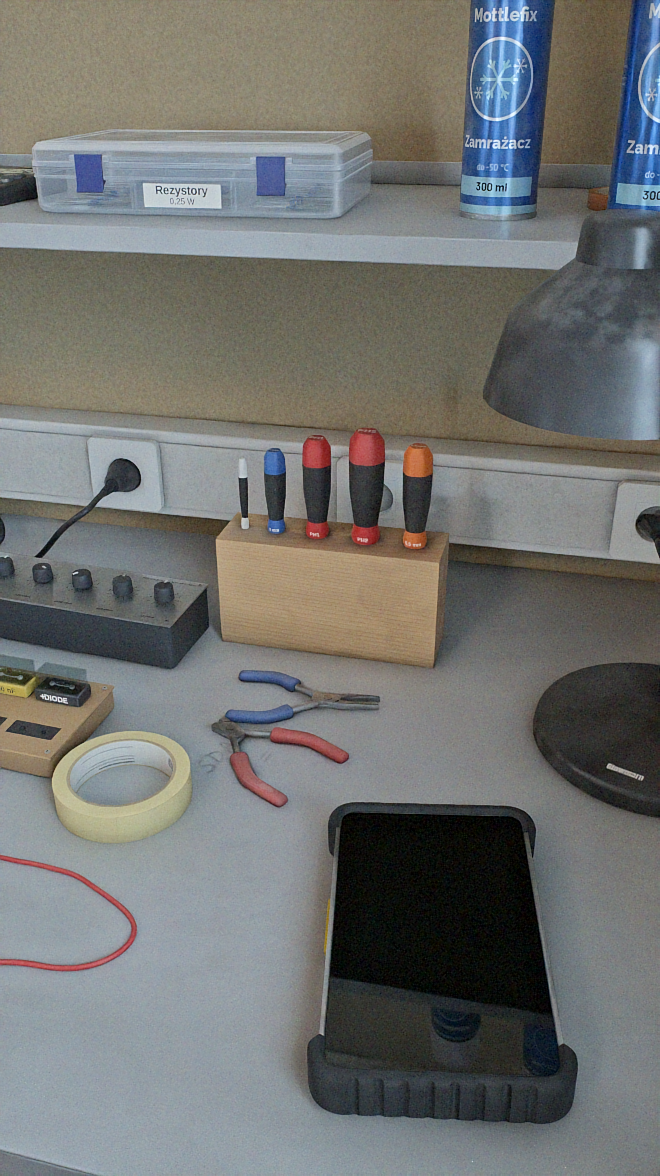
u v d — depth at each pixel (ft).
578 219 2.379
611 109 2.920
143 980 2.027
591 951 2.087
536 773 2.605
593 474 3.247
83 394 3.783
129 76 3.209
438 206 2.596
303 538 3.030
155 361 3.647
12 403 3.878
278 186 2.353
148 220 2.399
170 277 3.486
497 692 2.937
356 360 3.459
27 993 2.000
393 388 3.473
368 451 2.835
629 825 2.427
